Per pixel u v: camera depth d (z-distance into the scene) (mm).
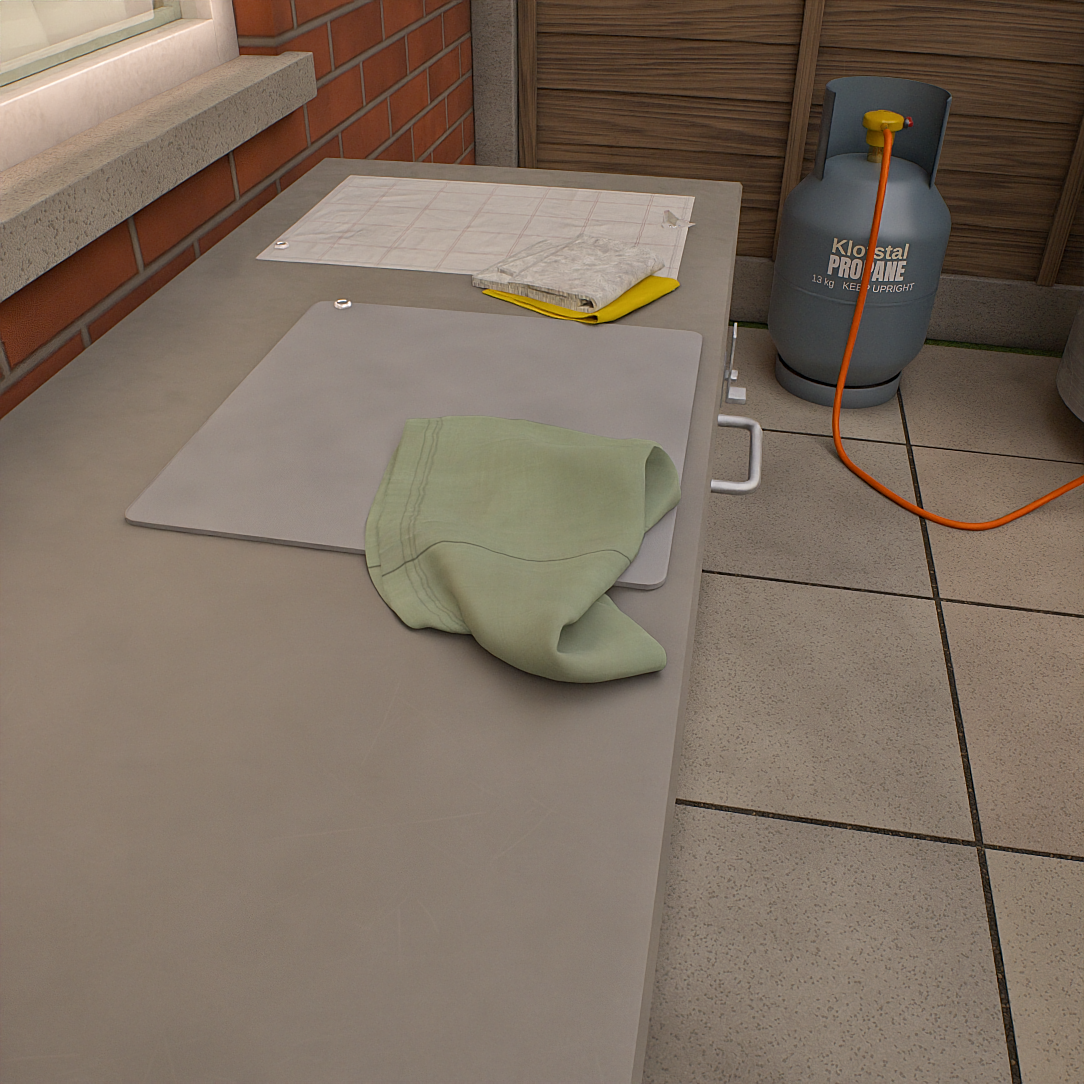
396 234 1090
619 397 791
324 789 487
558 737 514
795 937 1078
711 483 752
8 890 438
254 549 640
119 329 902
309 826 469
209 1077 374
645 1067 965
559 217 1134
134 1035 387
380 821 472
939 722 1329
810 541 1651
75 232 832
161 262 1032
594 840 464
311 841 462
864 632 1472
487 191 1208
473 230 1100
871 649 1443
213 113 1027
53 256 809
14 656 559
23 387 845
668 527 653
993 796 1229
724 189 1223
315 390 800
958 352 2212
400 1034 389
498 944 421
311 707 530
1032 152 2012
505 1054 383
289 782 490
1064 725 1323
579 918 431
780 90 2038
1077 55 1888
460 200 1181
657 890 443
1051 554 1624
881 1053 974
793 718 1336
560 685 544
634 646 542
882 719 1334
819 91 2025
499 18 2015
